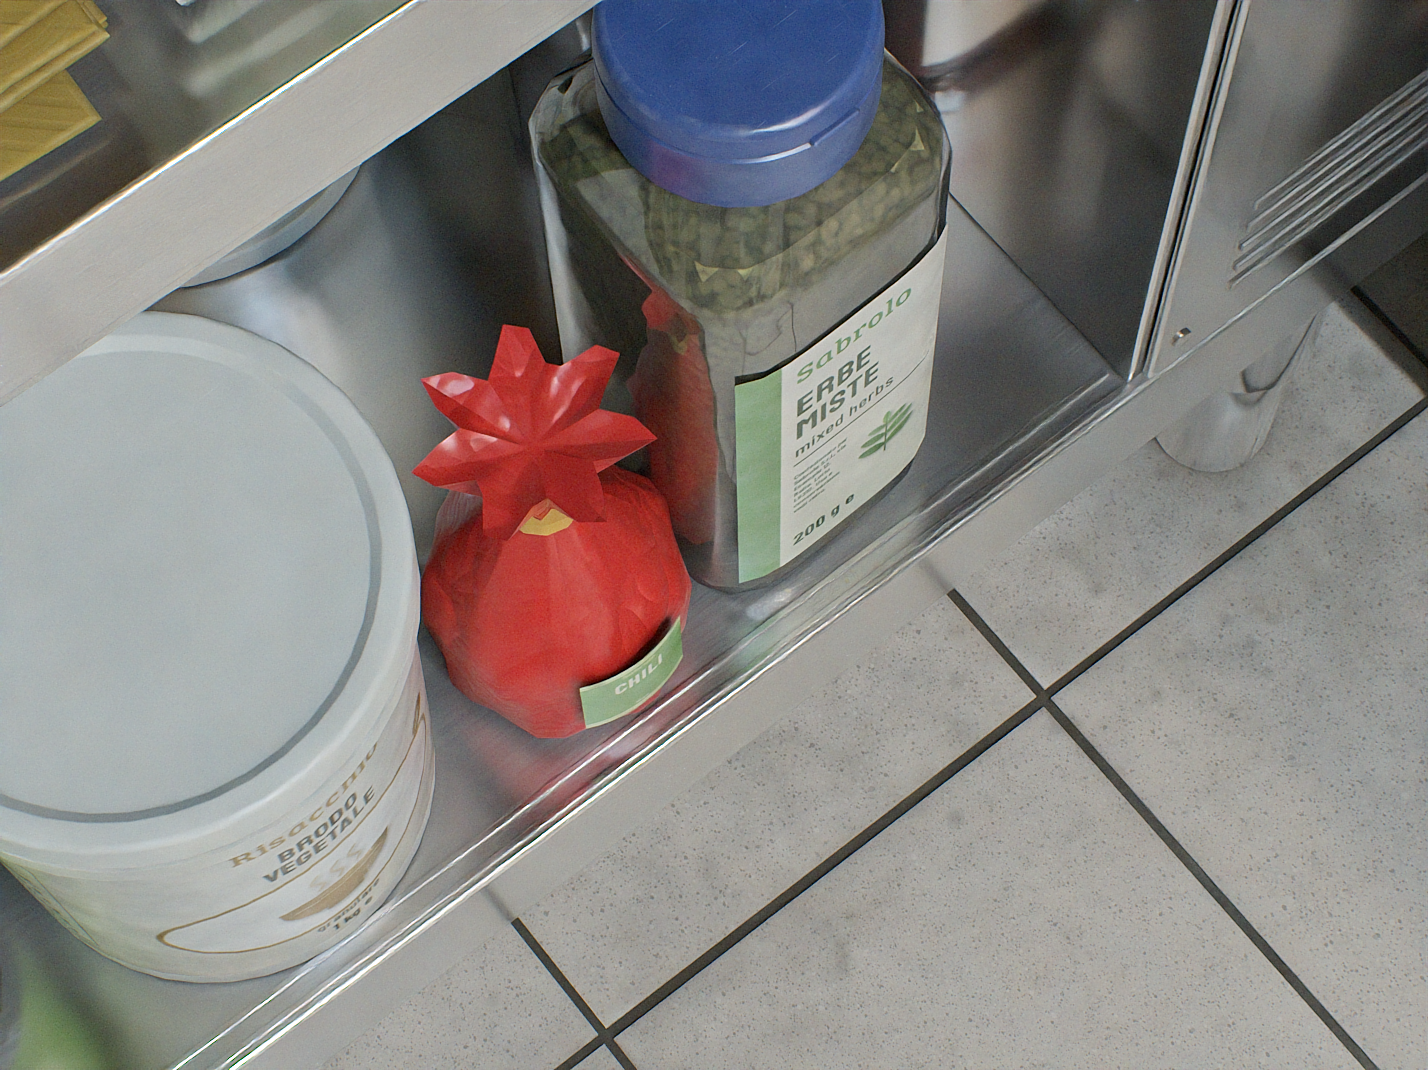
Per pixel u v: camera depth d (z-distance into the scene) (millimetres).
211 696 719
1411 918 1095
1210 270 862
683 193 709
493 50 542
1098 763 1121
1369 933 1093
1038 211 886
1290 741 1121
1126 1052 1078
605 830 892
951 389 911
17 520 736
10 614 727
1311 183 858
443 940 870
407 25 517
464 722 873
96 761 713
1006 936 1095
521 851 859
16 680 721
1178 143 785
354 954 848
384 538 730
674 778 898
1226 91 758
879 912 1099
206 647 723
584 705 830
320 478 739
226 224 528
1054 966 1090
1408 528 1152
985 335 917
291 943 823
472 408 765
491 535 748
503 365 767
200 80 509
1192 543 1151
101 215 501
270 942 814
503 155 943
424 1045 1083
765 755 1122
